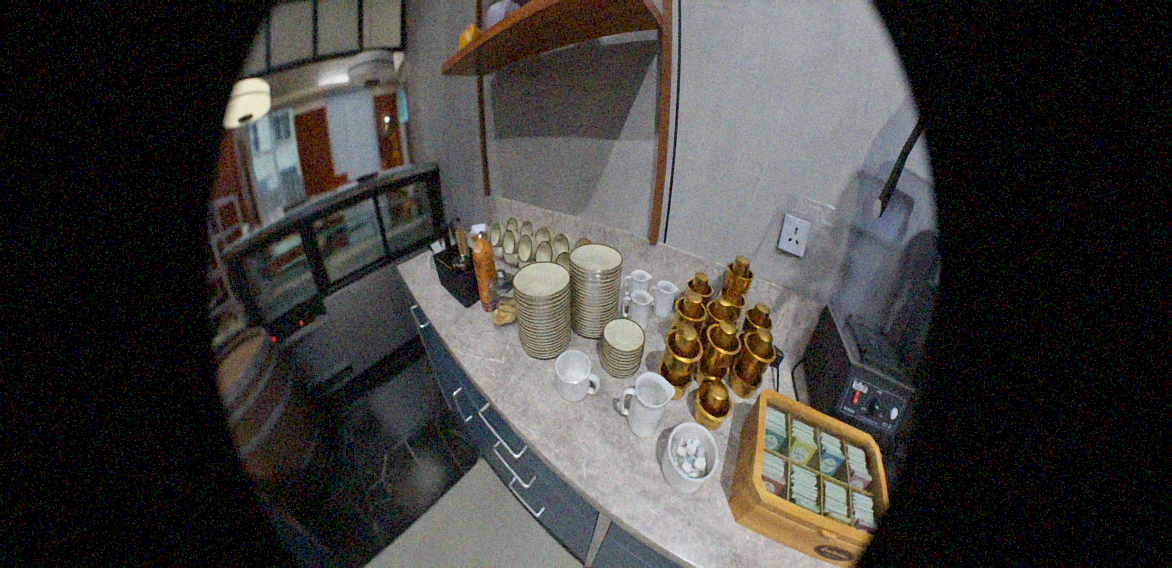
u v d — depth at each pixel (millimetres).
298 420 667
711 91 520
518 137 1051
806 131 383
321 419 912
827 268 428
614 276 587
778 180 475
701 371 494
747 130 493
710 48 476
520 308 546
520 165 1100
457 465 1143
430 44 1341
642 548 334
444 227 792
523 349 628
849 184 333
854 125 281
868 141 263
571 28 568
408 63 1703
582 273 579
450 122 1425
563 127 878
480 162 1315
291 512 494
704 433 364
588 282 582
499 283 637
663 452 385
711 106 535
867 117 247
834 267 411
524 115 984
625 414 447
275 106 1848
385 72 1244
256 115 572
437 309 754
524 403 494
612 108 729
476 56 717
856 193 323
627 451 404
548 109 893
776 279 547
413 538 748
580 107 802
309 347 1060
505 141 1117
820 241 429
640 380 437
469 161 1394
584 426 452
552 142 936
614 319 597
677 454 355
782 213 491
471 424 987
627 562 420
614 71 677
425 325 819
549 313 534
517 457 470
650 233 761
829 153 354
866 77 215
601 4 426
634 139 720
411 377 1617
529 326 551
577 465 386
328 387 1169
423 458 1130
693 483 300
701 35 476
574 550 739
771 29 350
